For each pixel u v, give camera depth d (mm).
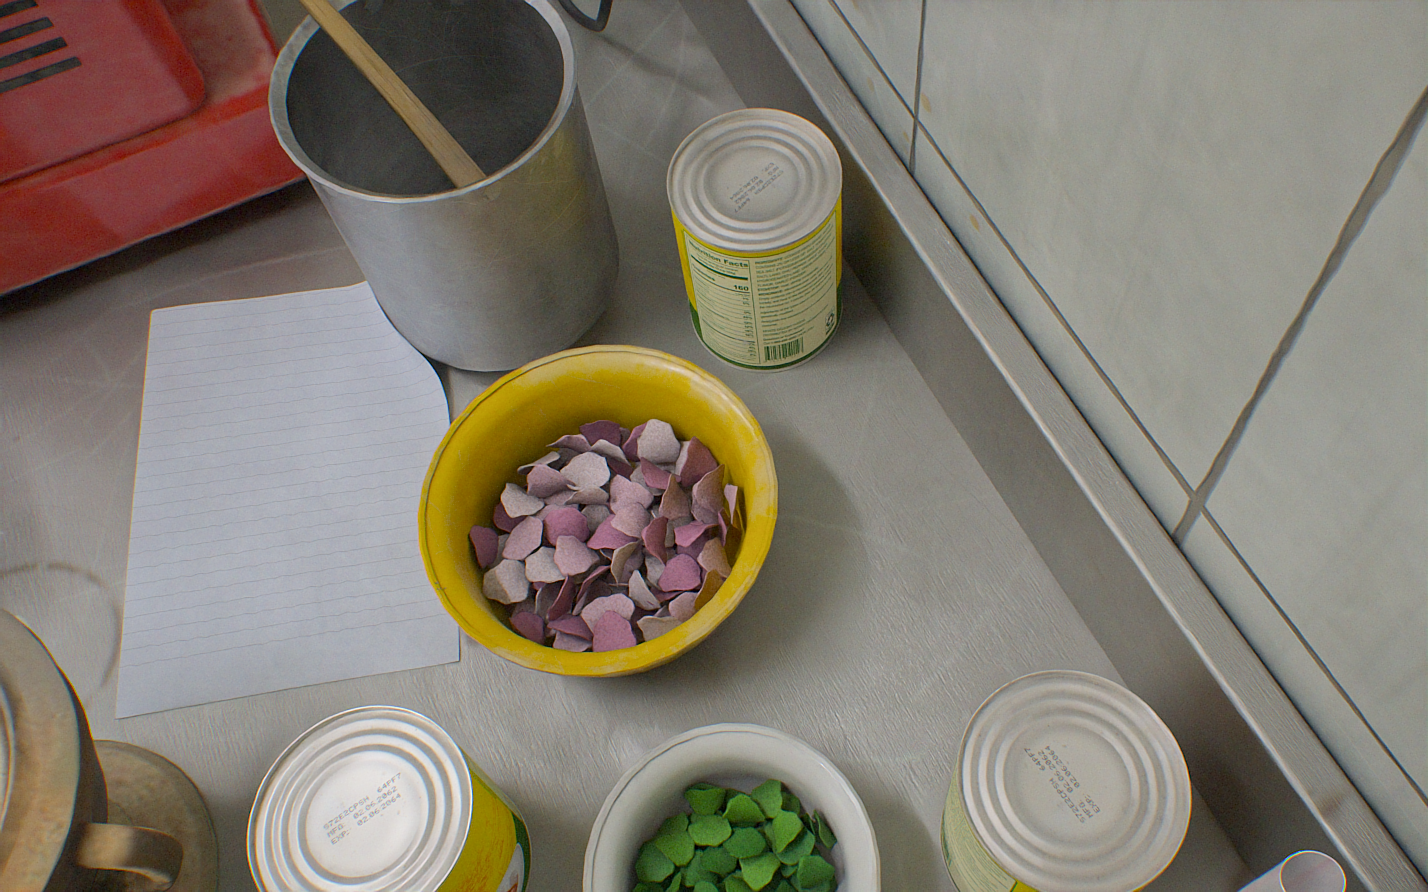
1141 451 507
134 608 624
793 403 650
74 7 578
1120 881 446
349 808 475
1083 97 433
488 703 592
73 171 644
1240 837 532
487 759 581
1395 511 377
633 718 584
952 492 623
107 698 606
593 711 587
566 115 555
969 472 627
